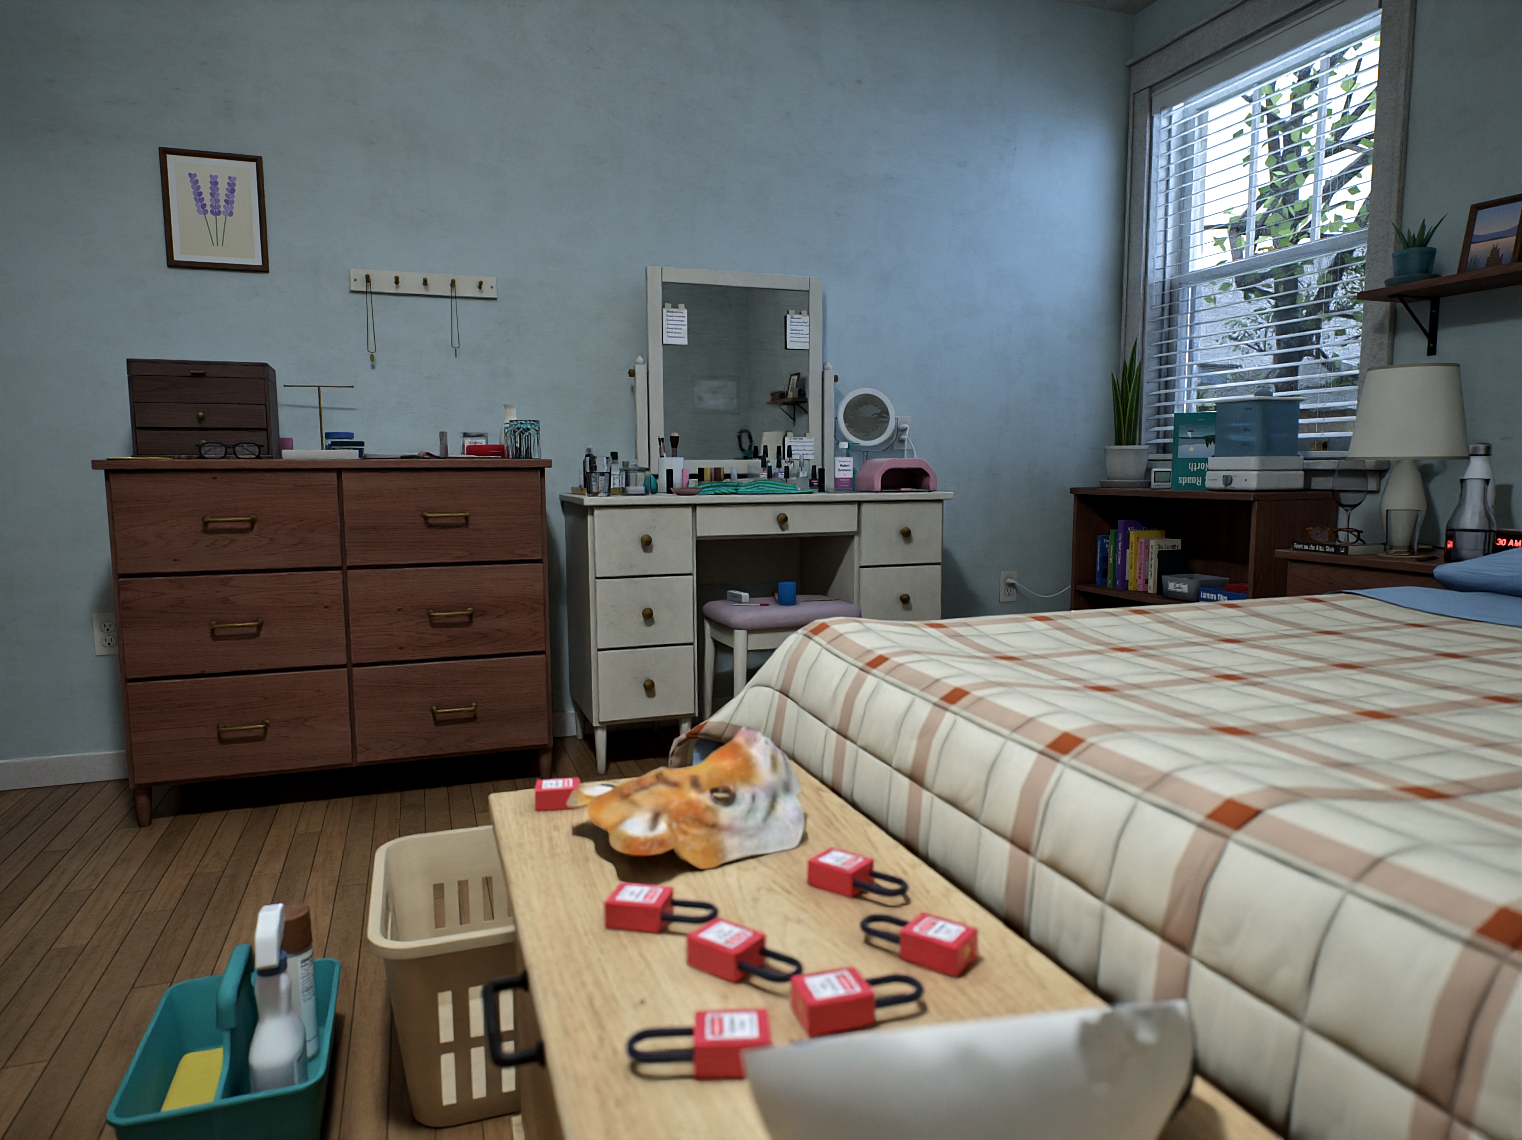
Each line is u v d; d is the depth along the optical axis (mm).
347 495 2341
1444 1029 515
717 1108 580
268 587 2303
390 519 2379
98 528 2582
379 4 2678
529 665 2529
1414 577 2185
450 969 1202
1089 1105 414
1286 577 2755
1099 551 3428
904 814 1064
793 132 3112
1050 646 1376
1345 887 591
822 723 1275
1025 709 961
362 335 2749
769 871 918
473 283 2820
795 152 3121
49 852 2149
